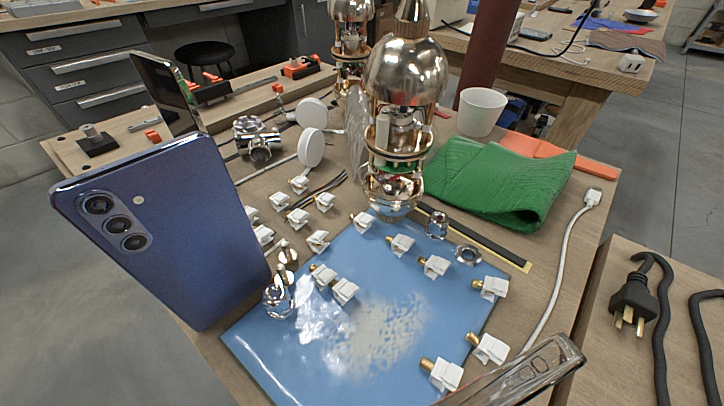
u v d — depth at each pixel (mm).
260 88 525
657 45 816
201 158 159
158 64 262
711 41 3566
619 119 2359
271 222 321
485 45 659
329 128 466
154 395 948
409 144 254
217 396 949
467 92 457
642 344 236
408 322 242
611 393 211
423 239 305
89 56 1164
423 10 181
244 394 206
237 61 2303
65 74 1136
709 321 251
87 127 363
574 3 1238
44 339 1063
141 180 142
